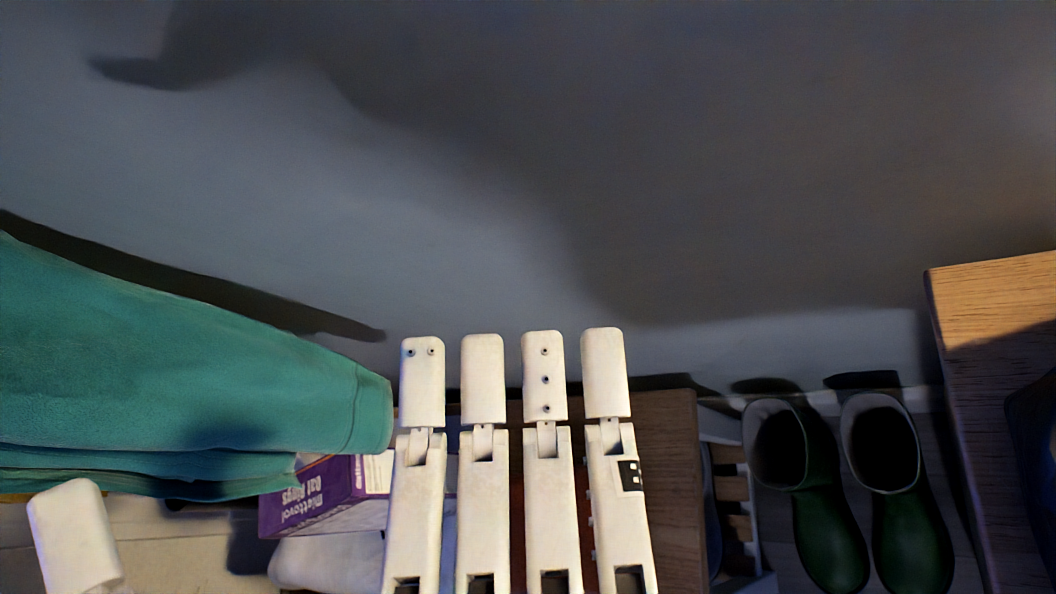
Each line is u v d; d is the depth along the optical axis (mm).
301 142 269
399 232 365
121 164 293
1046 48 200
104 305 382
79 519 142
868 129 248
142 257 421
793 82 220
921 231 344
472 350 180
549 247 382
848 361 701
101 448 353
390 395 565
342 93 234
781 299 476
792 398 946
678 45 203
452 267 424
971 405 309
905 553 899
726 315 525
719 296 472
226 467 492
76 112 251
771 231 349
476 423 173
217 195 323
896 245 364
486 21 195
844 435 751
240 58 216
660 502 744
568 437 173
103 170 299
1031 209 313
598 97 232
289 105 242
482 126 253
